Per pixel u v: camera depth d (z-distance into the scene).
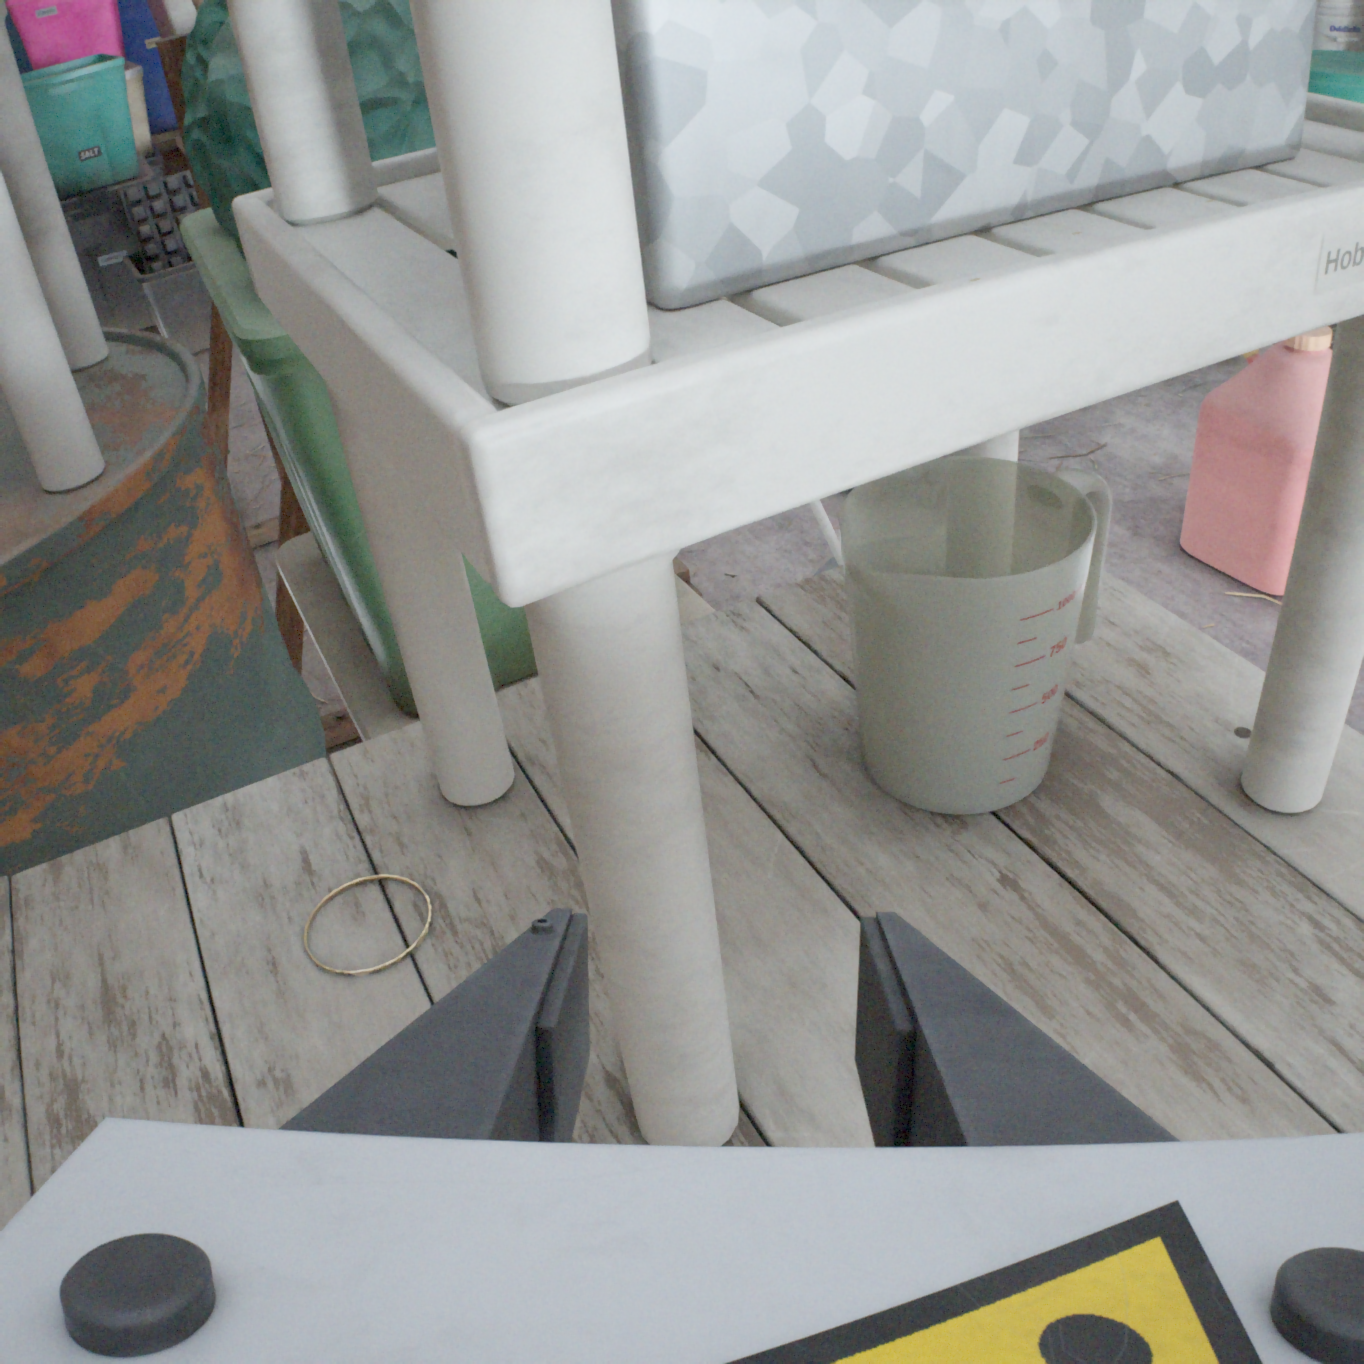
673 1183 0.054
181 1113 0.497
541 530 0.265
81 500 0.681
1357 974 0.492
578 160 0.240
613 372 0.270
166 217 3.839
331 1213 0.051
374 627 1.190
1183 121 0.370
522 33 0.222
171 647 0.742
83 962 0.574
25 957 0.580
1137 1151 0.056
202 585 0.773
